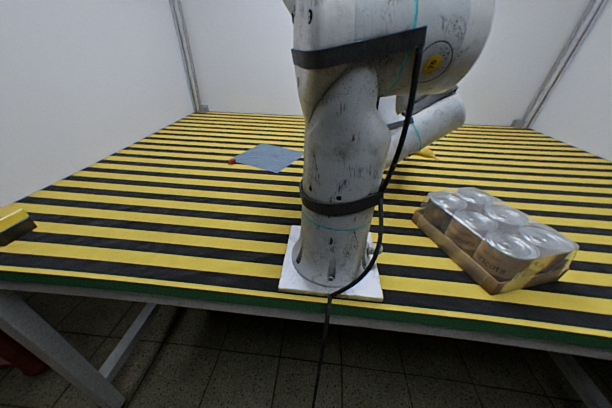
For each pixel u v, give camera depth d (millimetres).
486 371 1193
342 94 275
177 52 1292
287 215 641
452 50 266
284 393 1097
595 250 559
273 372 1164
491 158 992
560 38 1160
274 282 465
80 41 802
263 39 1277
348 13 232
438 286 465
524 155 1024
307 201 384
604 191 782
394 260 518
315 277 447
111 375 966
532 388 1146
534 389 1143
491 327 420
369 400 1083
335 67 257
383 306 427
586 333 399
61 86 754
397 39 245
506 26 1152
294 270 474
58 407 1055
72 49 779
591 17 1084
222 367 1178
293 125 1309
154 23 1115
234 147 1029
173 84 1278
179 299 494
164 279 465
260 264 501
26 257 505
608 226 633
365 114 290
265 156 954
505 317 416
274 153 981
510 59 1218
